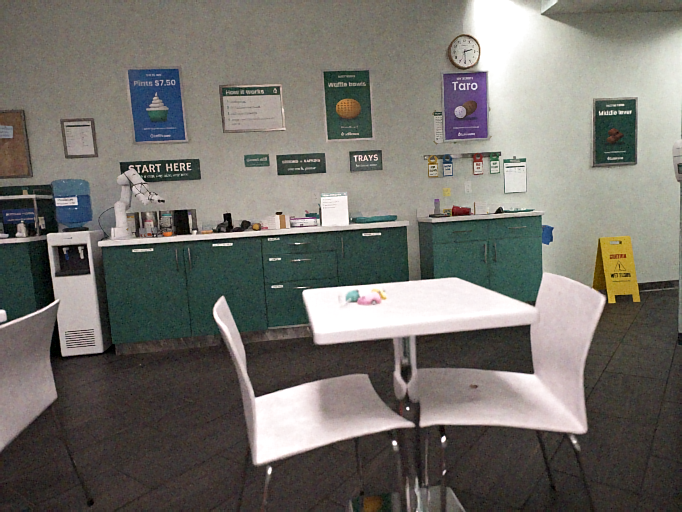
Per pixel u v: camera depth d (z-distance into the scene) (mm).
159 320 3748
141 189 3738
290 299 3869
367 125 4383
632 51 4661
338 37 4284
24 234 3935
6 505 1856
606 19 4596
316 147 4351
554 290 1551
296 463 2012
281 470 1966
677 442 2006
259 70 4221
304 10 4223
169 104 4142
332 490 1806
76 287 3745
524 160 4609
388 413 1388
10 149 4008
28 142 4034
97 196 4145
